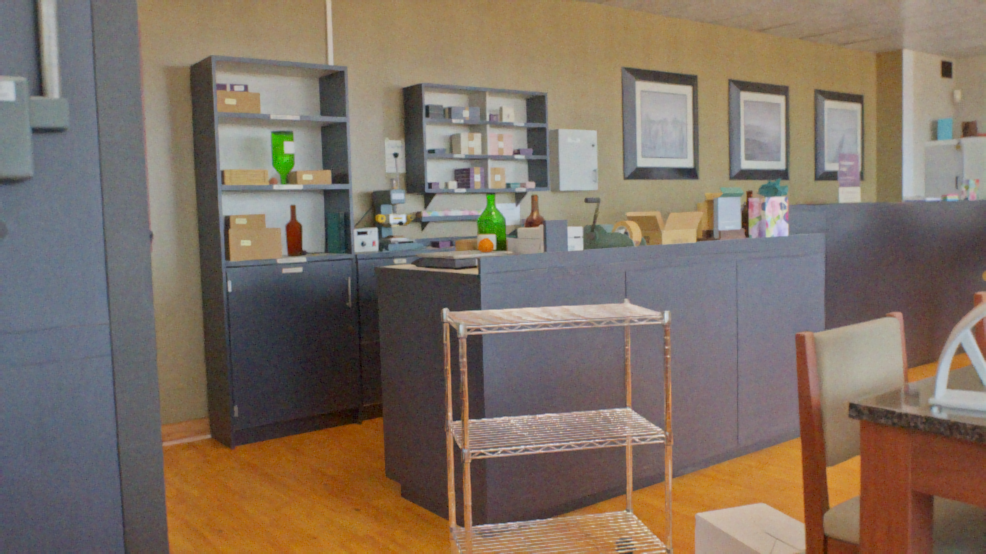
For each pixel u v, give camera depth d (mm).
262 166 4311
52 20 1212
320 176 4280
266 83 4305
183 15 4062
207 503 3224
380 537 2840
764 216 3652
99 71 1284
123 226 1315
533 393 2824
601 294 2997
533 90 5402
